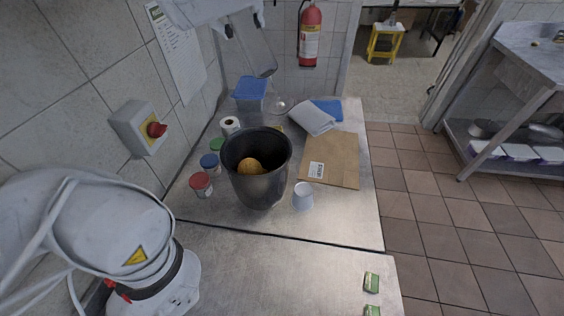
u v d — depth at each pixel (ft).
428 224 5.209
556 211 5.380
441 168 6.356
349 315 1.652
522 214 5.338
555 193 5.712
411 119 7.932
